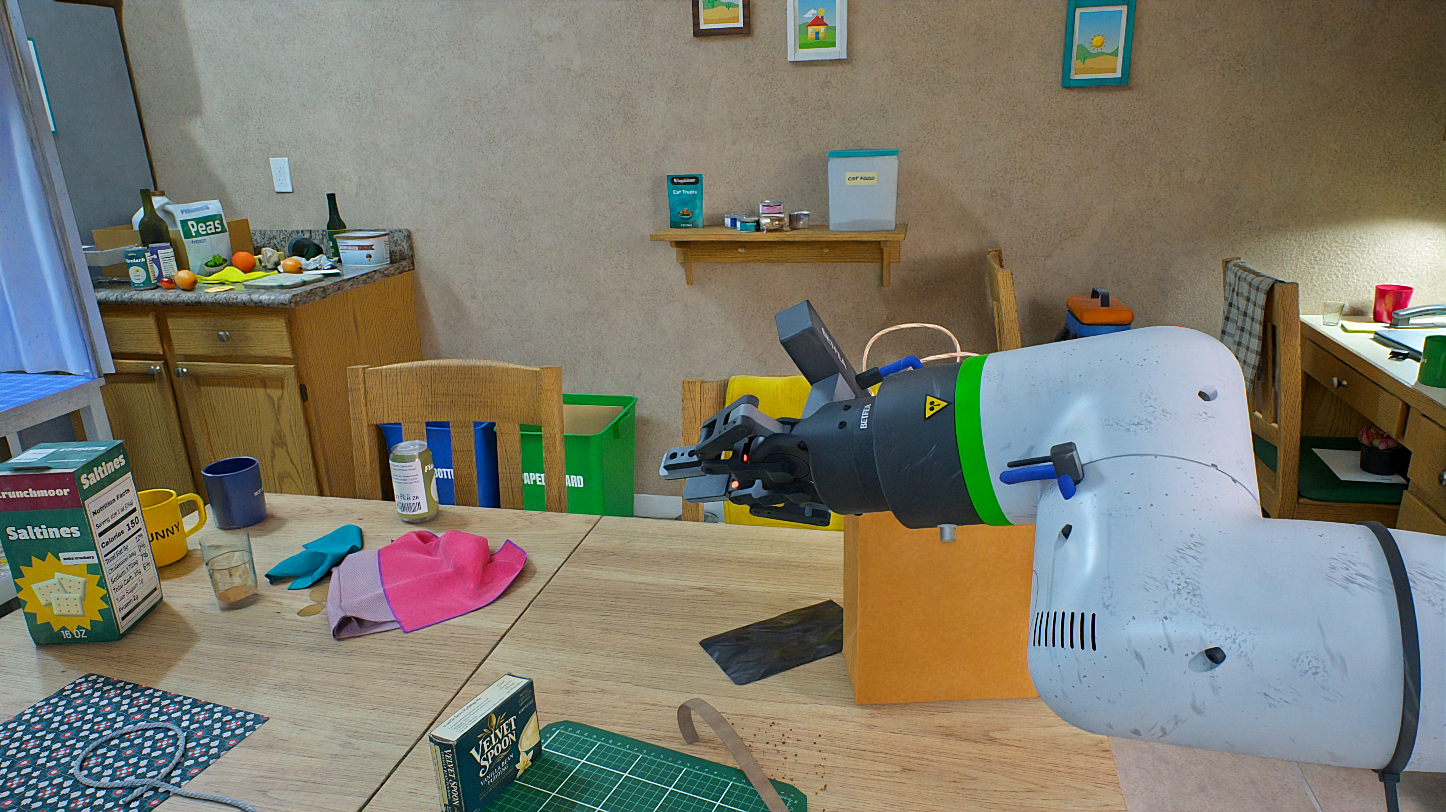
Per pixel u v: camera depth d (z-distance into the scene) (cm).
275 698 103.6
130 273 267.6
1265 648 36.4
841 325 287.1
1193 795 186.9
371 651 112.1
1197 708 37.8
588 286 302.0
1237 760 196.2
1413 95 234.8
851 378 64.8
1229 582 37.7
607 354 308.2
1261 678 36.5
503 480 163.0
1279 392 209.4
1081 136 255.0
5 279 225.9
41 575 112.9
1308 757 37.8
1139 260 261.8
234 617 121.0
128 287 275.9
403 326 311.5
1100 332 235.7
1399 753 35.6
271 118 308.3
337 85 299.3
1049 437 48.5
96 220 301.0
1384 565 36.5
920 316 280.7
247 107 309.0
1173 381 46.0
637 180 287.0
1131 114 250.5
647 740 94.5
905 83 260.8
